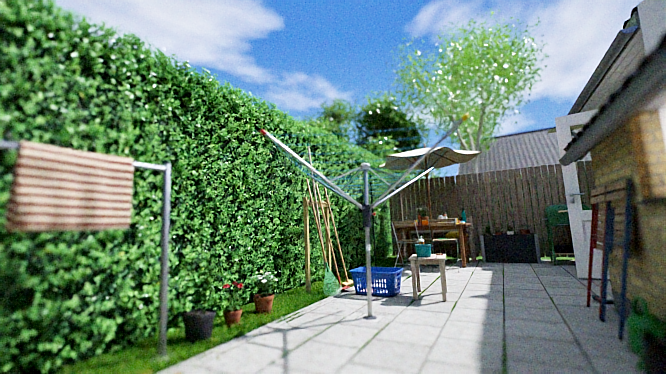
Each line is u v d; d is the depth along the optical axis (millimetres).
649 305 1895
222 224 2947
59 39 1933
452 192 6451
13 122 1676
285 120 3888
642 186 1827
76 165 1602
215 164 2887
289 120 4154
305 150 4220
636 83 1237
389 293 3282
